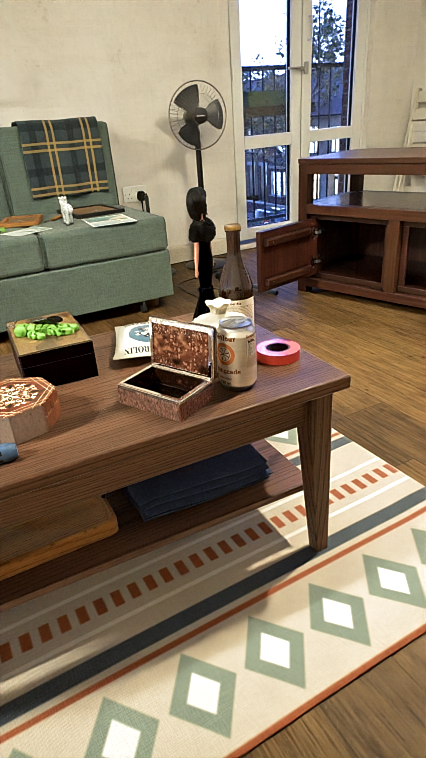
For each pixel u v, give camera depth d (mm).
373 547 1091
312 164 2401
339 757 752
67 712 831
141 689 854
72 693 857
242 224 3616
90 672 887
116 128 2971
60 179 2717
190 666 883
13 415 763
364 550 1085
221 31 3058
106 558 922
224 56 3116
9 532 990
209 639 925
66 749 783
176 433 792
